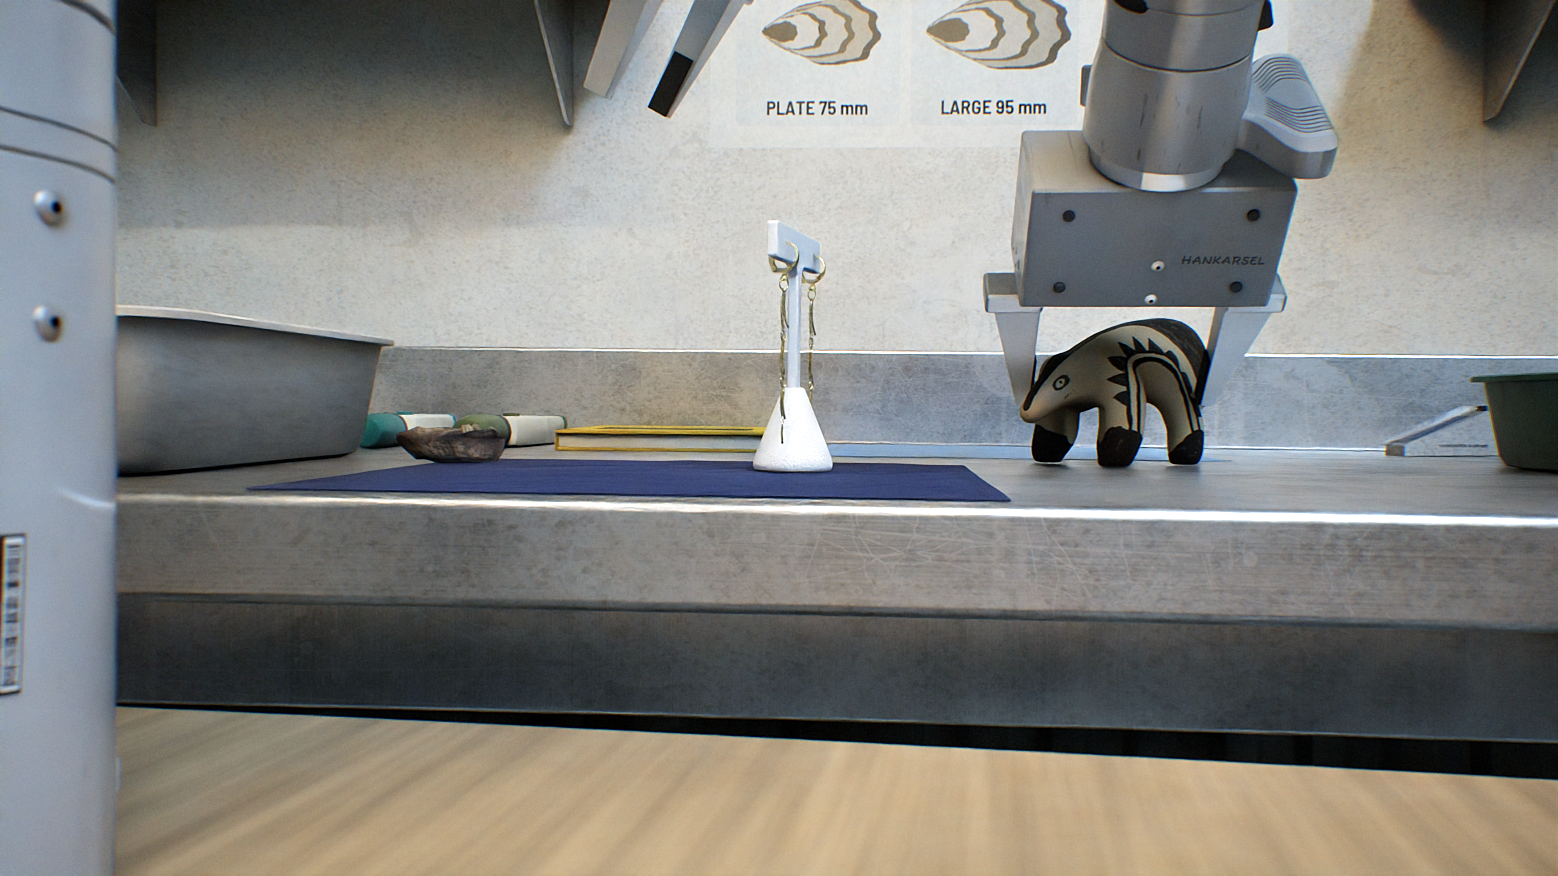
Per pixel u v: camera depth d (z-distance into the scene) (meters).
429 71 1.273
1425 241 1.212
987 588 0.462
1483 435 0.994
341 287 1.283
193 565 0.482
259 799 0.331
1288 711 0.493
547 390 1.164
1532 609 0.449
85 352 0.260
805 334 1.253
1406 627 0.454
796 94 1.248
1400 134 1.211
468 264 1.274
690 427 1.069
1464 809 0.335
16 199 0.243
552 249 1.268
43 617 0.250
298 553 0.479
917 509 0.464
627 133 1.261
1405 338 1.215
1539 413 0.750
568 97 1.245
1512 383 0.776
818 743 0.390
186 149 1.291
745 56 1.251
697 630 0.508
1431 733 0.490
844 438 1.146
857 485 0.549
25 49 0.244
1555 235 1.204
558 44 1.205
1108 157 0.651
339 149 1.280
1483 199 1.208
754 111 1.251
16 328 0.243
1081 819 0.322
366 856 0.290
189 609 0.522
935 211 1.242
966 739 1.413
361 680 0.517
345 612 0.517
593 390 1.161
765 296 1.255
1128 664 0.497
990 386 1.137
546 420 1.033
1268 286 0.692
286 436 0.695
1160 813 0.327
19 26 0.243
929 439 1.141
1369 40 1.212
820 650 0.505
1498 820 0.326
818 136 1.248
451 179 1.273
